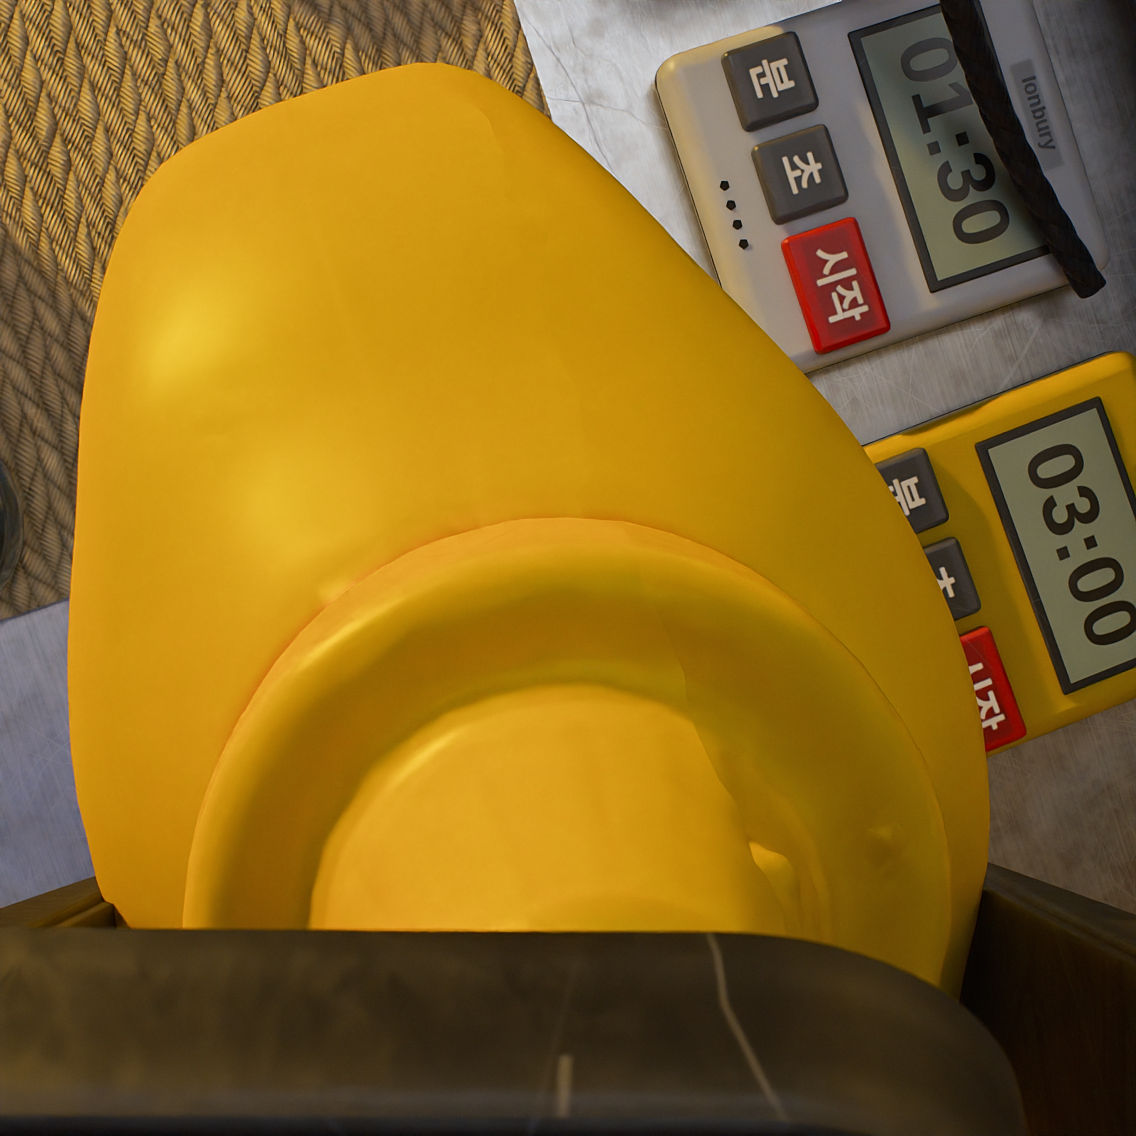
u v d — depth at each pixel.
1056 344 0.411
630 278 0.123
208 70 0.387
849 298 0.385
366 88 0.140
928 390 0.409
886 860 0.102
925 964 0.104
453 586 0.098
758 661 0.100
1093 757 0.414
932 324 0.392
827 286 0.385
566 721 0.096
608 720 0.097
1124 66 0.412
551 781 0.091
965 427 0.392
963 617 0.391
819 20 0.388
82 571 0.124
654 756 0.094
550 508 0.112
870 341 0.390
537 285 0.121
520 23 0.393
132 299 0.129
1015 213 0.391
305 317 0.122
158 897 0.117
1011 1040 0.127
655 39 0.401
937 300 0.391
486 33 0.393
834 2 0.405
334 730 0.098
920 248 0.390
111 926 0.122
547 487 0.112
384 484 0.114
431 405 0.117
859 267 0.386
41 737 0.389
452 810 0.092
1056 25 0.410
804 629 0.100
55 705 0.390
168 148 0.386
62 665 0.390
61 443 0.385
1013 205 0.391
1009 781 0.412
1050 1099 0.119
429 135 0.131
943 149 0.389
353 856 0.098
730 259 0.387
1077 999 0.112
